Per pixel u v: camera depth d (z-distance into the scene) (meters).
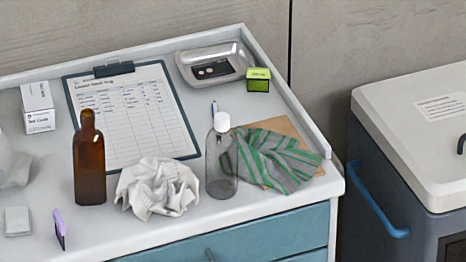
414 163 2.358
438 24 2.797
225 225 2.069
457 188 2.301
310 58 2.703
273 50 2.658
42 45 2.444
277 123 2.265
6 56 2.425
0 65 2.428
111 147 2.212
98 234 2.018
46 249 1.990
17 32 2.412
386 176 2.462
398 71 2.810
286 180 2.113
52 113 2.249
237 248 2.110
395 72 2.808
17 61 2.438
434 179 2.310
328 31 2.691
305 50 2.689
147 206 2.064
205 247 2.083
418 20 2.771
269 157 2.165
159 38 2.539
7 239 2.012
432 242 2.331
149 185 2.083
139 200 2.055
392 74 2.807
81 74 2.419
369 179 2.545
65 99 2.352
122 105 2.324
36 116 2.243
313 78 2.729
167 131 2.249
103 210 2.069
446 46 2.832
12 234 2.016
